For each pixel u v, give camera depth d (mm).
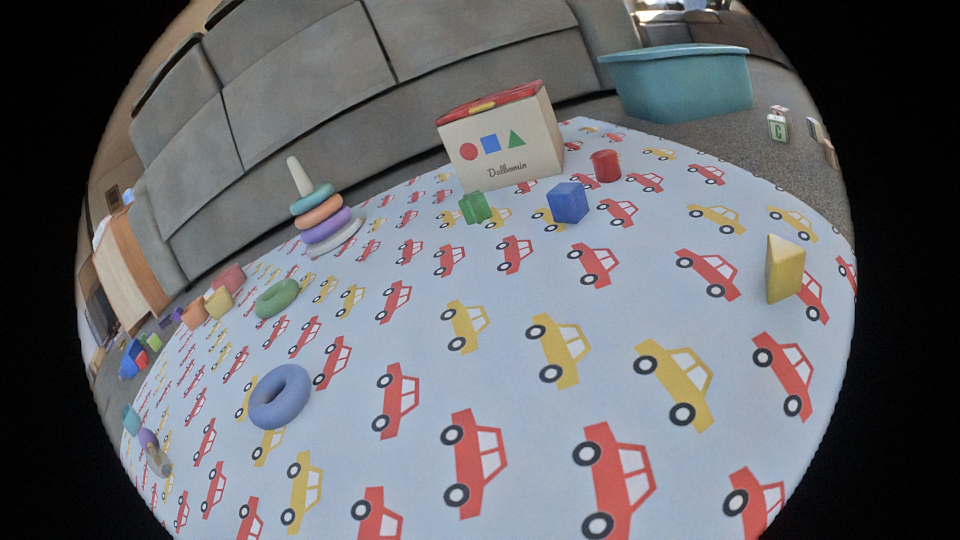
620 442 160
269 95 874
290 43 819
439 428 217
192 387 411
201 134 906
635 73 541
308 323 421
